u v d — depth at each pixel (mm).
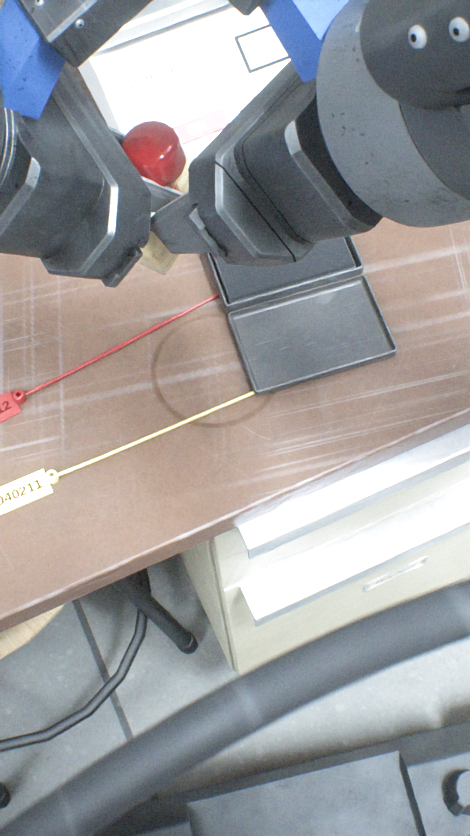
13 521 751
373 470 800
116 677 1283
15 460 772
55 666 1446
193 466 763
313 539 940
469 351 795
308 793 1179
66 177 443
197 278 834
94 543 741
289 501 770
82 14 400
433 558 1189
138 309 824
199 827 1168
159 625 1328
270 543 786
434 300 816
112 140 484
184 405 785
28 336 818
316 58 382
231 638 1122
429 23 277
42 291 835
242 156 407
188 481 758
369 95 341
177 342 809
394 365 792
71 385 797
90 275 473
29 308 829
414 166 341
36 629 1007
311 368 790
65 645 1458
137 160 512
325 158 386
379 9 295
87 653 1452
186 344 808
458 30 269
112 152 476
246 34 852
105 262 471
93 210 463
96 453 771
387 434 768
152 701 1419
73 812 136
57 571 733
